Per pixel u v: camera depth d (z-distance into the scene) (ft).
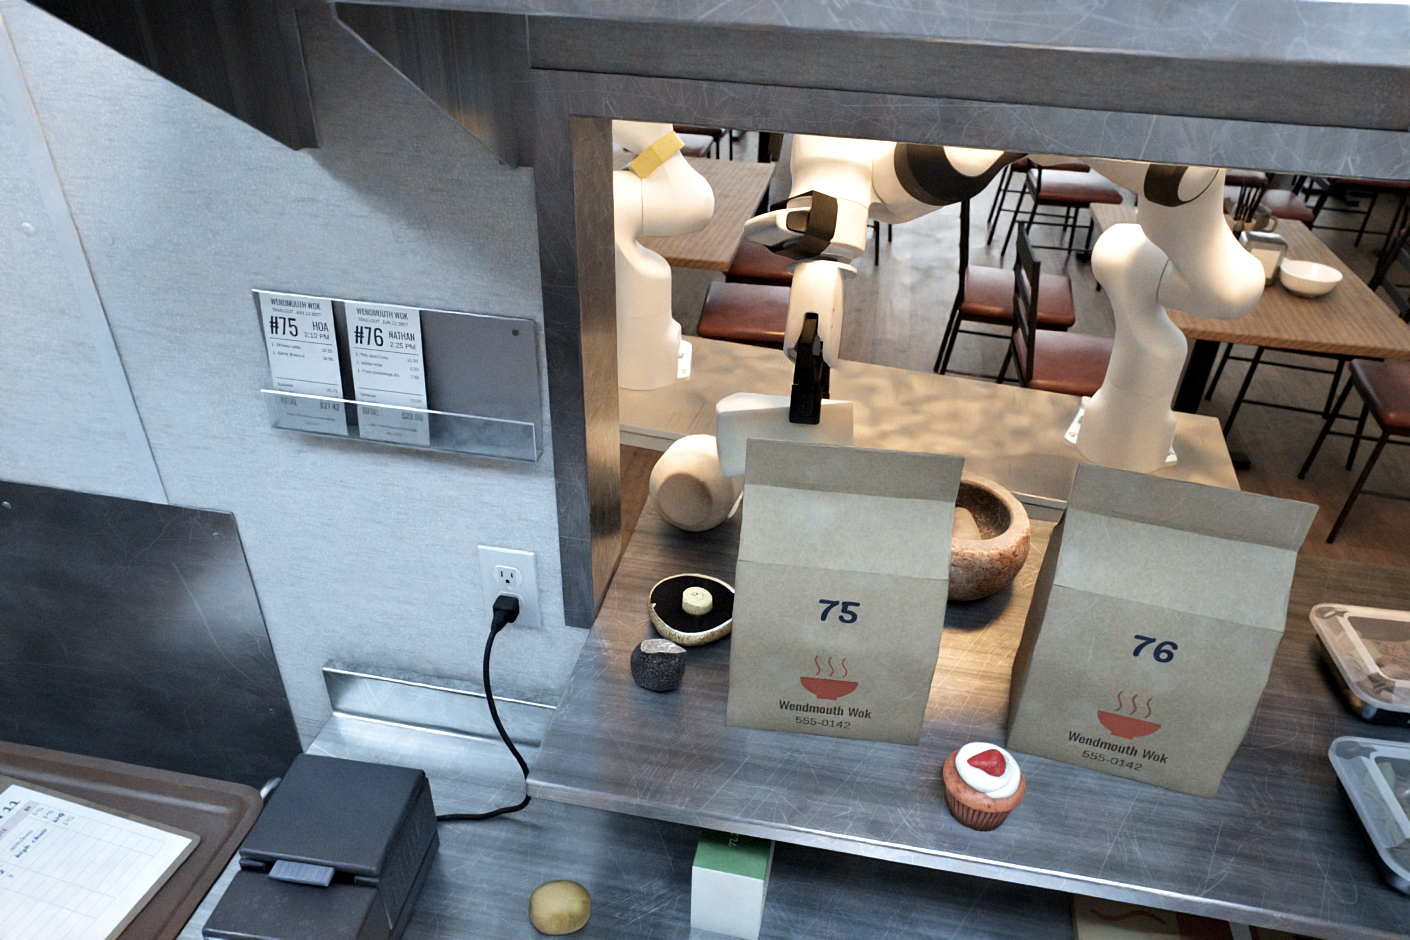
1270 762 3.241
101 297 3.376
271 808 3.247
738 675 3.167
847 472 2.923
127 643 4.370
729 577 3.967
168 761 4.816
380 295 3.167
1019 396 6.036
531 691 4.062
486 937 3.365
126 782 4.075
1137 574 2.876
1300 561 4.188
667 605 3.684
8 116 3.065
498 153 2.671
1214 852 2.938
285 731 4.508
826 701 3.177
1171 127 2.464
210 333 3.373
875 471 2.910
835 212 3.271
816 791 3.080
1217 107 2.433
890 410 5.828
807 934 3.417
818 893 3.553
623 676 3.476
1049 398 6.028
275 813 3.231
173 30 2.345
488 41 2.512
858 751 3.223
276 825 3.192
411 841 3.332
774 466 2.941
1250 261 4.624
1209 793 3.090
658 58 2.613
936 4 1.548
